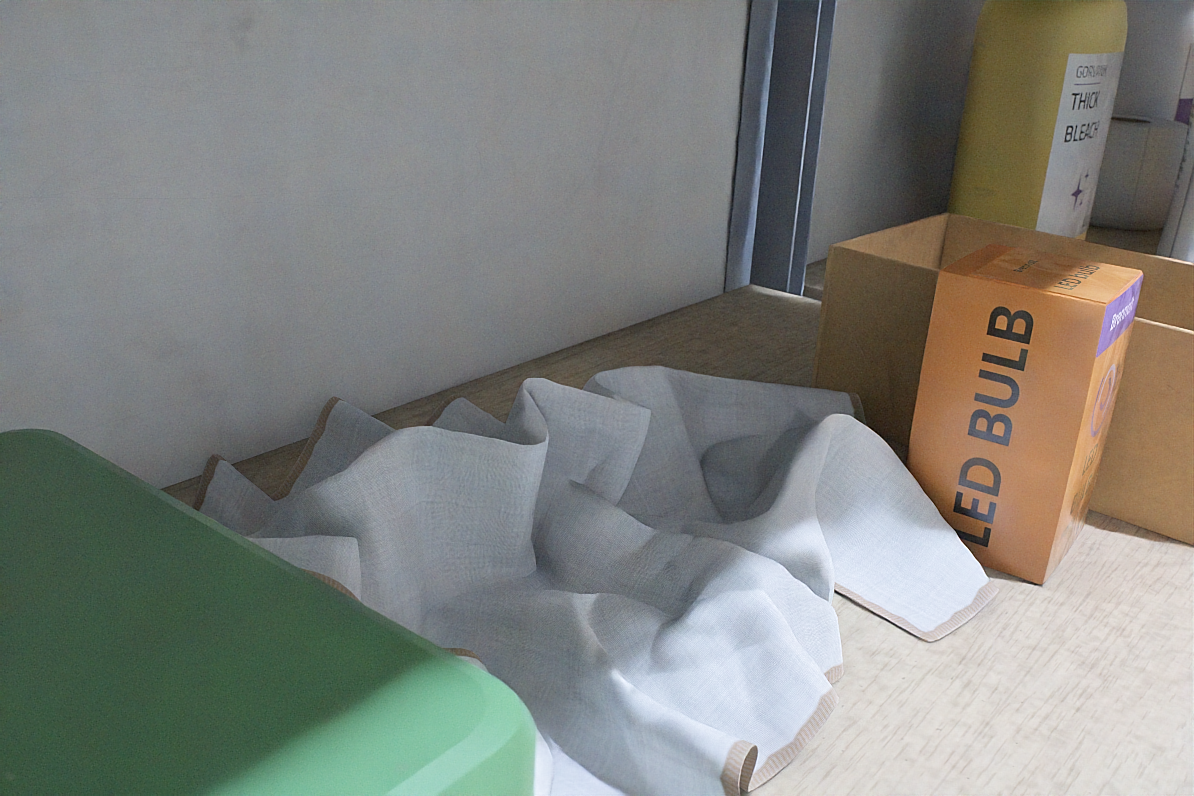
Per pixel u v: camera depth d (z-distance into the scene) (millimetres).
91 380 430
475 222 572
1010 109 834
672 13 652
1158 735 339
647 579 382
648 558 388
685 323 704
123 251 425
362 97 494
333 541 339
